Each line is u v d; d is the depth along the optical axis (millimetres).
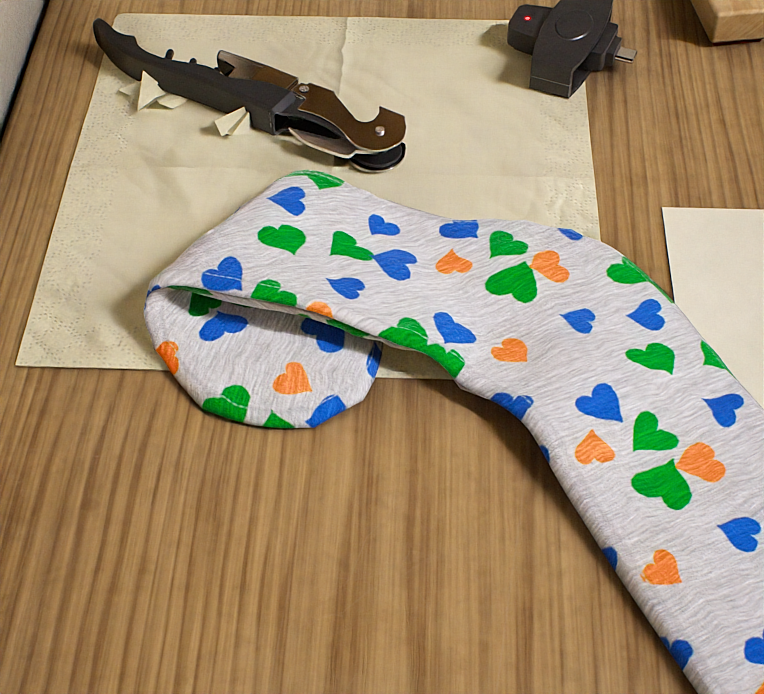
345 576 425
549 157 552
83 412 469
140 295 503
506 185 541
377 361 478
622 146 557
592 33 579
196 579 425
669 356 470
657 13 617
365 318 466
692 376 464
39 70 594
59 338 489
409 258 499
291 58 596
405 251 502
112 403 471
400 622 414
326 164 550
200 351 475
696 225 525
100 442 460
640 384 460
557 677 401
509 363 470
